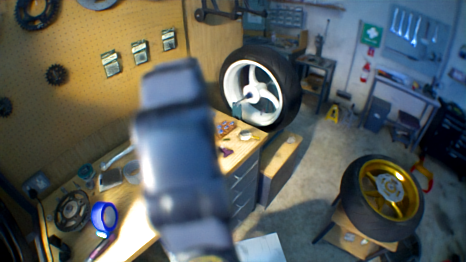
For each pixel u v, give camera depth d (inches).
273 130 47.88
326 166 74.56
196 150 4.83
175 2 31.98
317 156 79.42
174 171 4.65
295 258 46.43
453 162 55.47
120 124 35.31
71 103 24.42
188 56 42.44
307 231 53.14
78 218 19.33
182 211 4.51
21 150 17.89
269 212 59.78
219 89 52.68
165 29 33.62
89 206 22.65
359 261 39.51
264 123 48.87
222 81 50.53
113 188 27.56
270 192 54.40
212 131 5.16
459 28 37.28
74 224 18.44
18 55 13.27
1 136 13.95
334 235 44.76
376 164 39.64
